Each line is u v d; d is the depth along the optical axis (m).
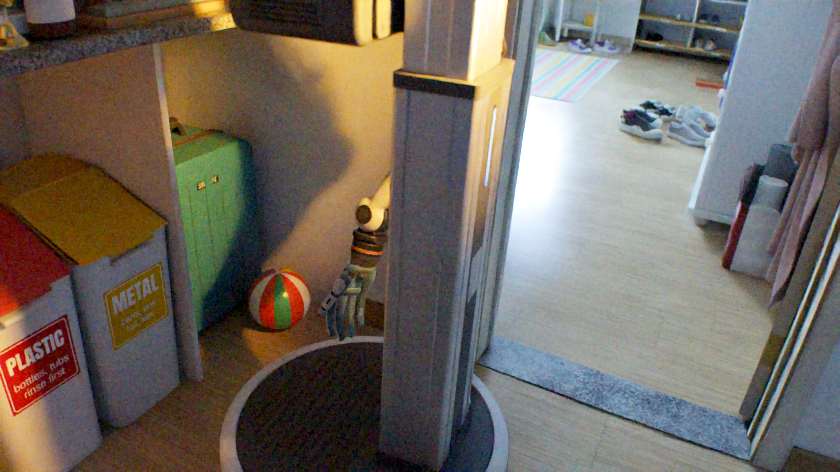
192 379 1.593
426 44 0.735
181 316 1.503
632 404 1.597
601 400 1.605
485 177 0.843
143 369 1.432
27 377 1.146
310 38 0.713
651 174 3.055
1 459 1.205
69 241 1.223
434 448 0.995
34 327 1.133
